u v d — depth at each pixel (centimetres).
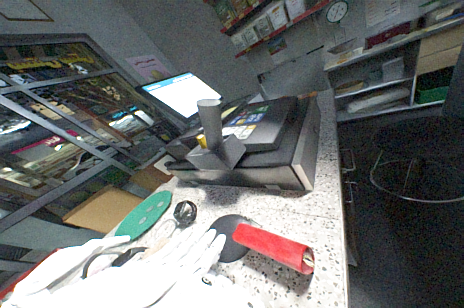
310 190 29.3
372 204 93.8
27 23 126.8
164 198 51.6
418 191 89.0
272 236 18.0
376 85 142.3
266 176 30.1
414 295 59.6
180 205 35.1
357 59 125.1
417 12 119.5
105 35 169.6
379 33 122.6
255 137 31.5
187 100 47.1
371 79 153.6
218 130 23.9
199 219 35.8
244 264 23.1
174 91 45.7
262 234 18.7
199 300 10.1
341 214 23.4
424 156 52.5
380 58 148.4
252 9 131.4
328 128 45.1
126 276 11.4
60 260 11.9
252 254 23.8
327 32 145.9
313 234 22.5
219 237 19.3
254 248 18.1
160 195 54.2
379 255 73.3
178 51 211.8
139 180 76.4
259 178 31.8
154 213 46.2
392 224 81.2
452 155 48.5
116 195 67.9
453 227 70.7
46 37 138.7
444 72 141.6
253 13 144.7
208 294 11.0
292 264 15.0
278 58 176.3
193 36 189.2
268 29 140.7
